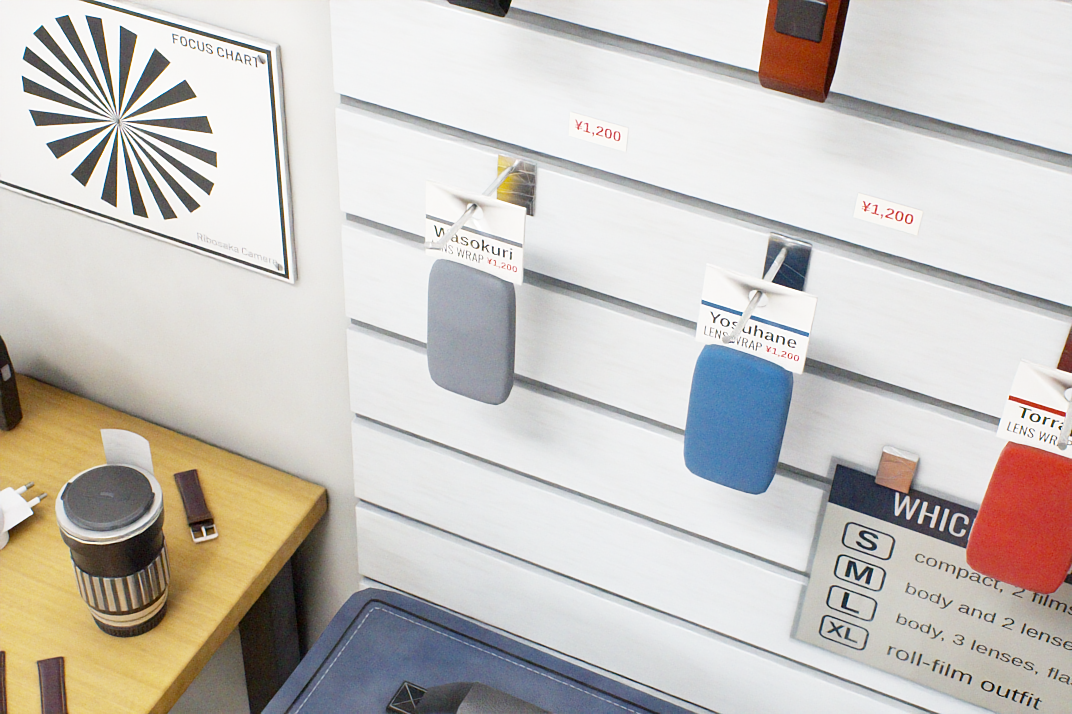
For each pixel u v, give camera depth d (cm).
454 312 104.5
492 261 101.5
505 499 125.7
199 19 111.9
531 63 99.0
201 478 138.1
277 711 119.3
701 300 96.3
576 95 99.1
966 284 96.5
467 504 128.0
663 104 96.8
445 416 122.7
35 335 143.4
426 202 100.9
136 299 134.1
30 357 145.8
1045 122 87.0
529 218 106.8
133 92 118.2
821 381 104.7
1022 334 95.9
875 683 120.5
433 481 128.1
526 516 125.8
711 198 99.5
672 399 111.4
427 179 99.8
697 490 115.9
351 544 142.4
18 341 145.1
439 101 104.0
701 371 98.7
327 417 132.9
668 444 114.3
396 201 111.0
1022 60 85.4
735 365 97.2
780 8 80.3
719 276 94.6
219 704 170.3
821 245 98.9
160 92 117.0
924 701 119.4
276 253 122.3
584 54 97.0
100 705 119.6
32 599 127.0
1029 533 95.4
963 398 100.7
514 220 98.7
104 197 126.8
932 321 98.1
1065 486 92.3
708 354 97.7
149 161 122.0
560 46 97.4
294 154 116.0
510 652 124.3
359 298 118.7
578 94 99.0
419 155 107.6
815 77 82.2
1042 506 93.8
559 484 121.9
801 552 115.3
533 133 102.3
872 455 106.8
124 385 142.3
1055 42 84.0
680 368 109.3
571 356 113.0
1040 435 91.7
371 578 141.5
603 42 97.0
